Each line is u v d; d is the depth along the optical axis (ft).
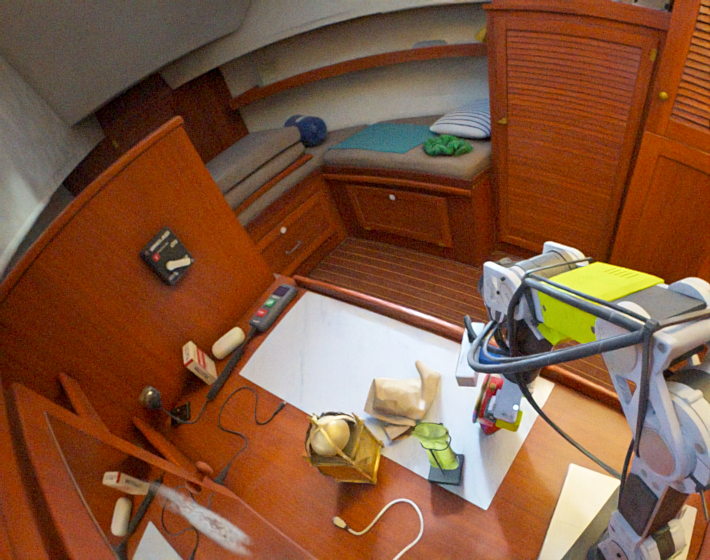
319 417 1.581
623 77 2.420
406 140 4.397
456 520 1.804
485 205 4.846
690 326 0.556
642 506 0.975
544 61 2.546
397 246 6.111
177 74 2.406
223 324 2.200
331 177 4.795
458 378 1.402
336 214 5.689
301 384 2.080
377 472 1.890
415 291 5.682
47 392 1.077
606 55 2.241
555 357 0.651
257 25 2.190
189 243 1.591
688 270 3.959
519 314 1.014
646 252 4.068
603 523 1.706
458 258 5.790
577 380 1.954
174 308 1.741
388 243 6.122
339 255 6.131
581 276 0.833
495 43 2.462
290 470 1.904
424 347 2.133
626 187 3.791
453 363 2.090
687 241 3.597
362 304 2.264
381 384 1.839
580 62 2.429
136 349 1.598
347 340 2.176
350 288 5.785
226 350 2.136
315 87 4.070
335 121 4.872
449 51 3.418
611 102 2.767
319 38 3.116
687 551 1.680
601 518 1.714
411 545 1.740
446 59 3.888
